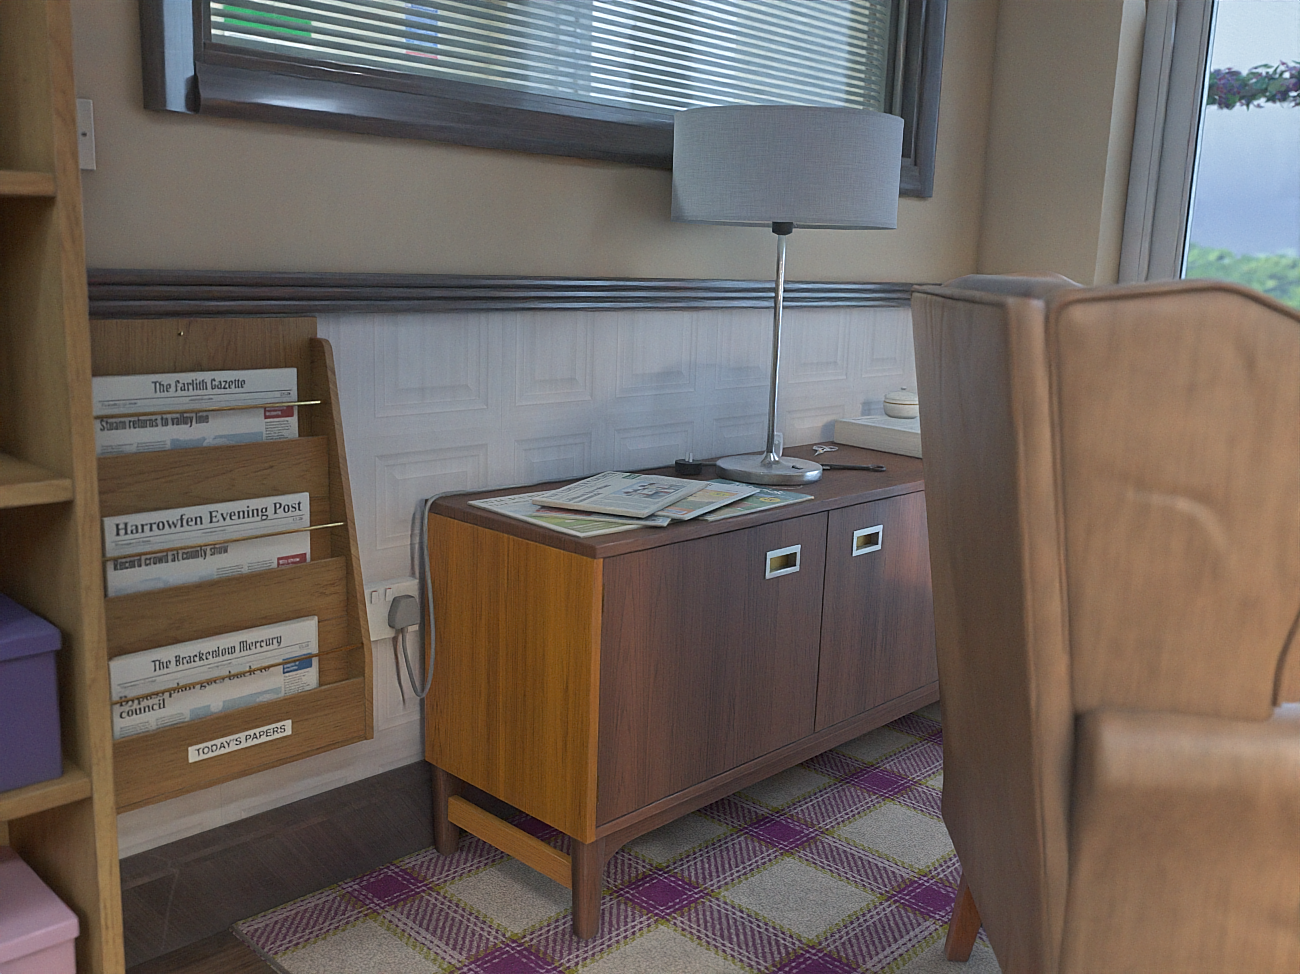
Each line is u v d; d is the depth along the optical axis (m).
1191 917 1.178
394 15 4.095
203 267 1.656
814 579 2.094
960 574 1.423
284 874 1.886
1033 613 1.142
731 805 2.289
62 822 1.408
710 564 1.881
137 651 1.567
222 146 1.648
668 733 1.873
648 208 2.255
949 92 2.931
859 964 1.785
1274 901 1.170
